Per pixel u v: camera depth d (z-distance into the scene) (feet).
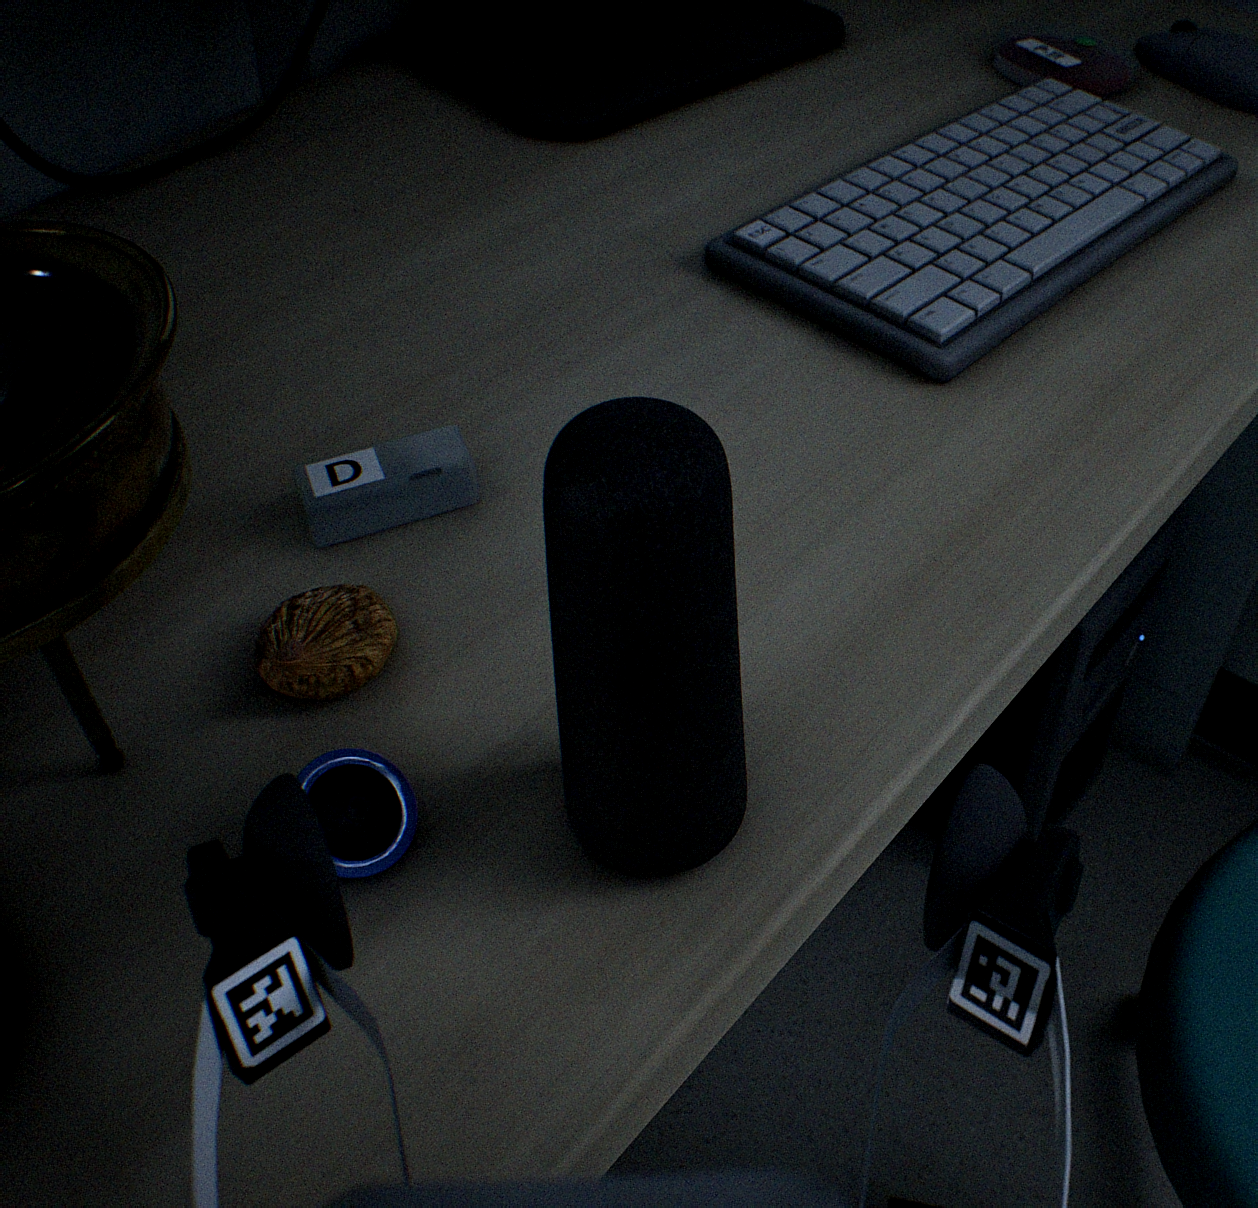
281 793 0.756
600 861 1.186
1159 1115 1.972
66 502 0.971
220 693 1.231
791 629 1.419
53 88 1.779
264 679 1.253
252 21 2.047
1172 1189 3.529
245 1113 0.960
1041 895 0.809
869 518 1.558
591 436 0.891
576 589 0.931
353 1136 0.969
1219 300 2.031
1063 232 1.977
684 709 1.026
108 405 0.973
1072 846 0.866
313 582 1.350
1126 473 1.694
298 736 1.215
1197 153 2.256
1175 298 2.012
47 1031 0.963
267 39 2.094
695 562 0.933
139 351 1.030
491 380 1.624
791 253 1.818
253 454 1.466
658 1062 1.072
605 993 1.099
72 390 1.011
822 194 1.955
